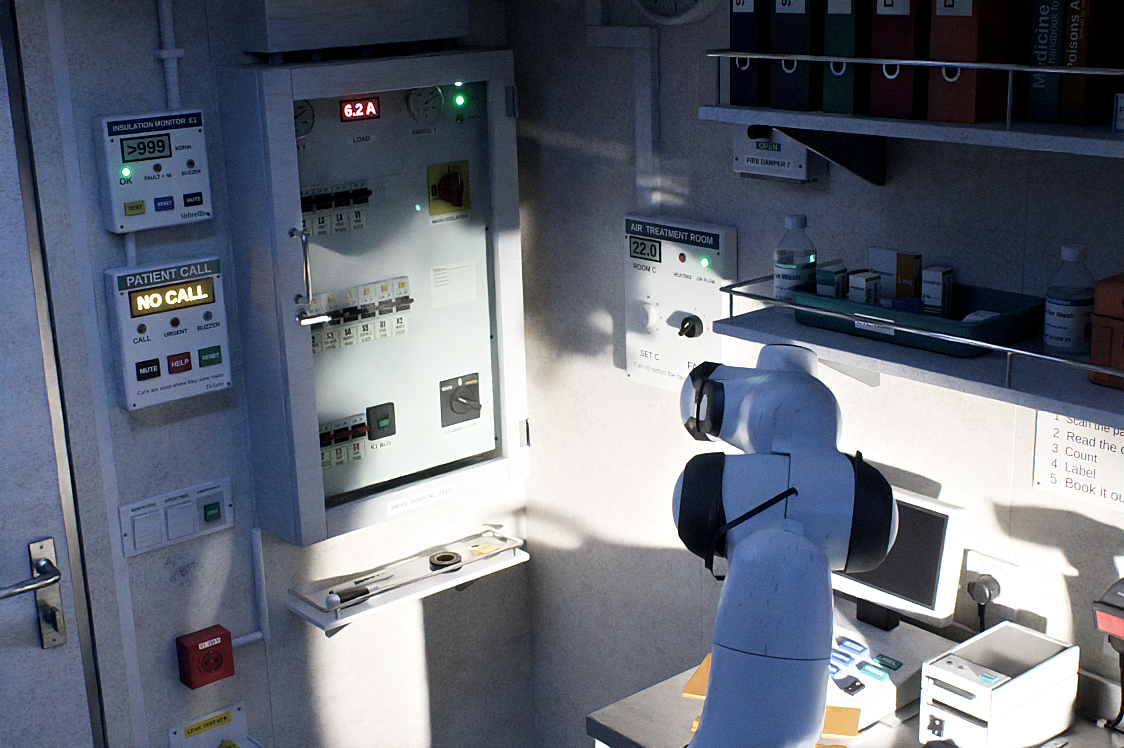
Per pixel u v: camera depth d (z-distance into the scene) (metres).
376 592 2.697
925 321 1.929
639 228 2.575
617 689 2.944
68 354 2.366
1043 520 2.103
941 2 1.746
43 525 2.404
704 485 1.455
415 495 2.684
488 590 3.041
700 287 2.488
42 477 2.388
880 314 1.982
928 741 2.010
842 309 2.029
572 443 2.897
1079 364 1.700
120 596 2.513
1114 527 2.018
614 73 2.597
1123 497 1.993
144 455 2.496
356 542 2.808
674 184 2.538
